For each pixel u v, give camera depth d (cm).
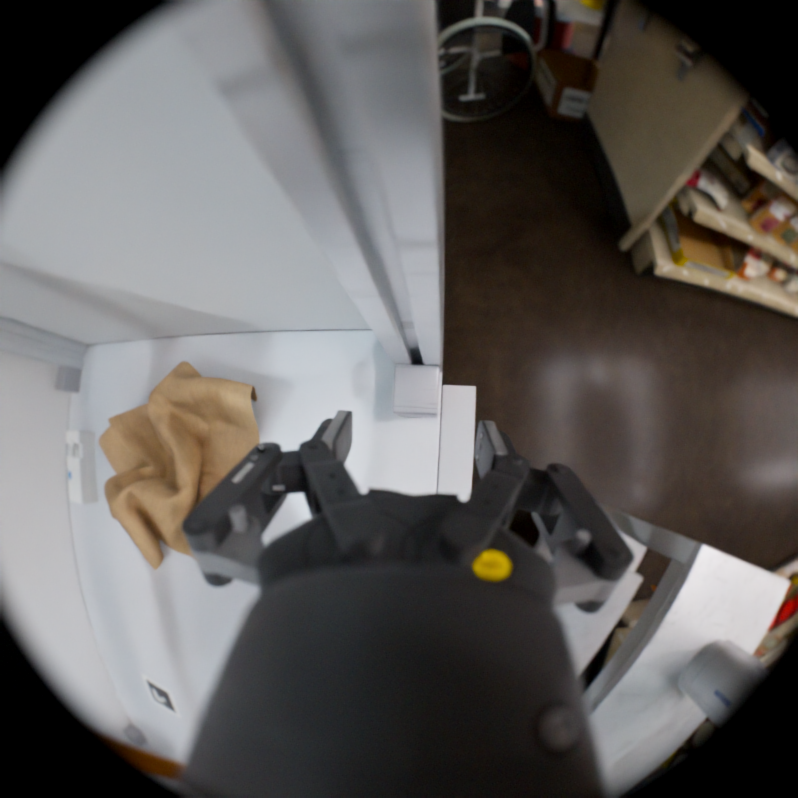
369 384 30.2
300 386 30.9
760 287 75.4
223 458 30.5
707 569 24.1
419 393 26.0
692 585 24.1
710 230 80.7
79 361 35.2
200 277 19.2
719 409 87.2
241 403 27.6
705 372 89.8
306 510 29.3
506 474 11.9
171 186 10.0
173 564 30.2
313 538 8.4
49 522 28.8
